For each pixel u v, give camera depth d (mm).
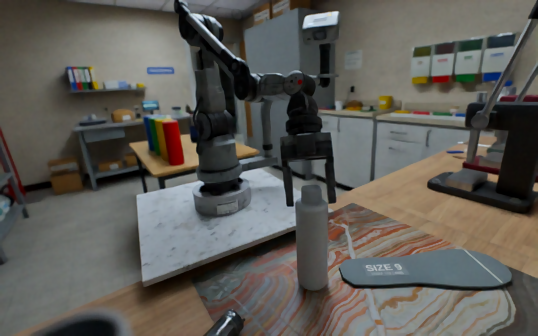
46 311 1491
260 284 416
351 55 2924
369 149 2445
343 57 3023
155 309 381
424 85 2358
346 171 2744
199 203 588
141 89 3970
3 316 1474
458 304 359
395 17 2440
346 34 2923
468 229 533
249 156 1856
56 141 3500
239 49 4761
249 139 5122
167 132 1532
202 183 661
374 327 333
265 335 331
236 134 6746
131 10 3688
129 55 3786
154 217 591
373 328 332
